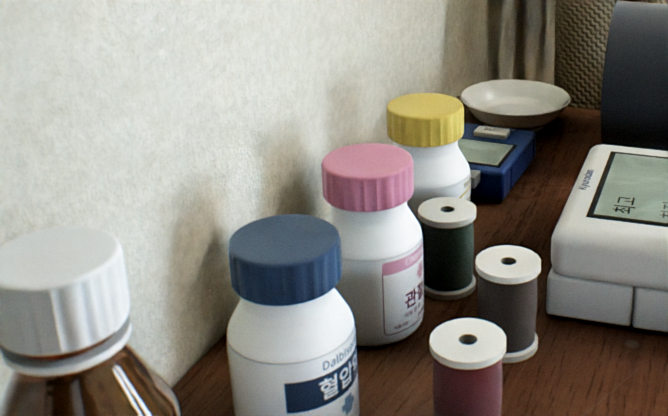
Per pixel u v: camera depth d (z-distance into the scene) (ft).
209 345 1.240
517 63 3.047
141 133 1.047
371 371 1.180
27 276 0.617
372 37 1.738
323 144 1.561
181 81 1.119
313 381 0.973
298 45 1.431
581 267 1.268
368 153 1.236
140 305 1.073
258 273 0.936
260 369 0.960
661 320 1.257
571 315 1.296
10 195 0.847
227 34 1.217
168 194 1.113
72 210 0.938
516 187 1.767
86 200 0.960
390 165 1.196
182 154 1.136
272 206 1.393
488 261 1.201
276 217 1.040
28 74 0.858
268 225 1.019
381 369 1.185
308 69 1.475
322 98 1.539
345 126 1.649
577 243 1.262
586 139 2.026
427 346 1.238
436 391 1.021
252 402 0.981
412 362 1.201
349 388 1.022
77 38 0.923
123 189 1.022
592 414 1.098
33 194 0.878
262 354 0.958
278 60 1.369
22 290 0.603
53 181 0.906
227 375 1.164
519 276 1.163
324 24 1.519
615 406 1.113
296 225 1.021
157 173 1.086
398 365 1.194
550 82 3.706
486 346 1.009
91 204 0.968
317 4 1.485
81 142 0.944
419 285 1.251
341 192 1.170
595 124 2.123
